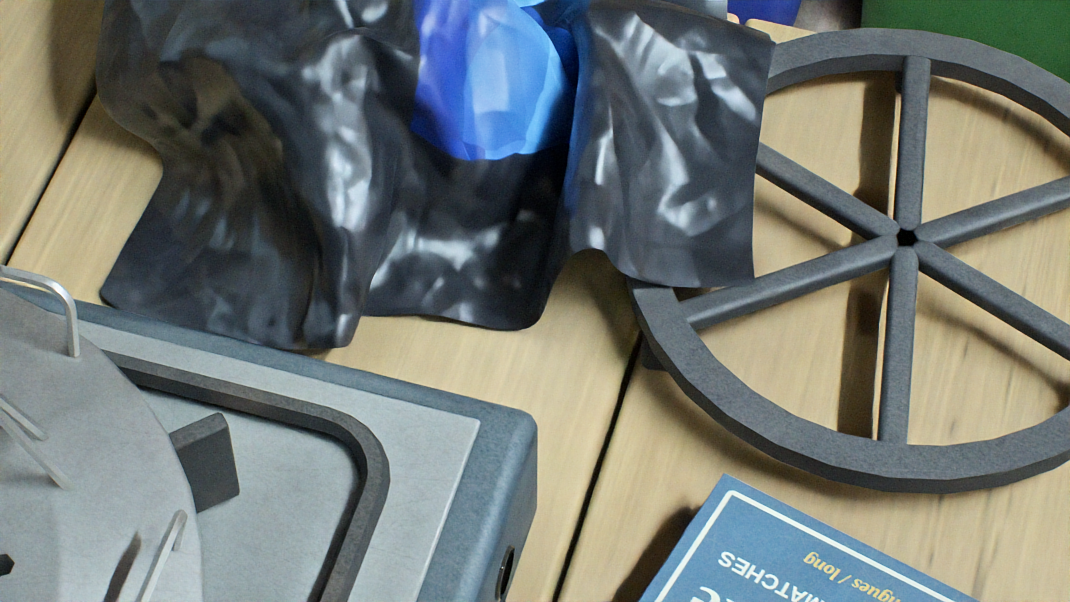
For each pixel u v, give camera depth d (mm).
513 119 773
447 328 776
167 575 599
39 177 813
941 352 770
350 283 751
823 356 769
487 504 664
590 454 748
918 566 723
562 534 730
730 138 774
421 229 787
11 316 647
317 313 753
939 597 692
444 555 654
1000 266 791
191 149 797
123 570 596
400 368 766
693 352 743
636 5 778
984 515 734
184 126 786
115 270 786
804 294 764
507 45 767
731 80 776
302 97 743
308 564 650
